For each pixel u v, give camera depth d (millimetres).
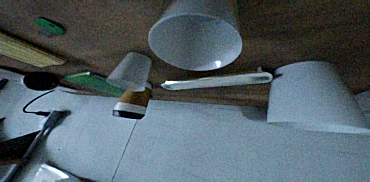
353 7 78
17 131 752
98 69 257
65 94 775
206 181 319
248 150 321
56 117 657
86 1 103
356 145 263
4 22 149
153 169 378
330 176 254
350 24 88
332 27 92
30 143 636
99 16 117
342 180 246
